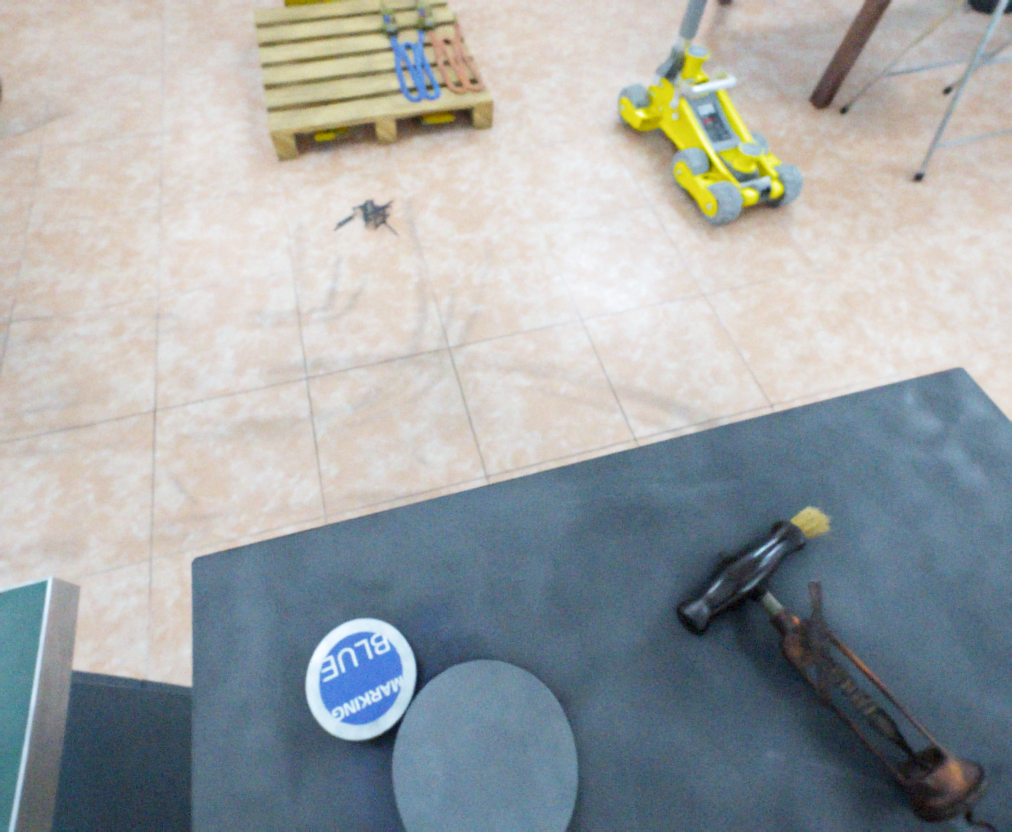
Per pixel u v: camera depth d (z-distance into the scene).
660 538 0.390
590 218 1.848
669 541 0.389
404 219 1.830
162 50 2.300
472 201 1.879
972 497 0.410
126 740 0.476
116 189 1.879
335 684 0.325
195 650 0.349
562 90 2.214
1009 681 0.350
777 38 2.428
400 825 0.307
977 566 0.385
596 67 2.300
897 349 1.599
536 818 0.297
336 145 2.017
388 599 0.367
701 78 1.911
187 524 1.307
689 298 1.682
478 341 1.587
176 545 1.281
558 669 0.347
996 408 0.449
